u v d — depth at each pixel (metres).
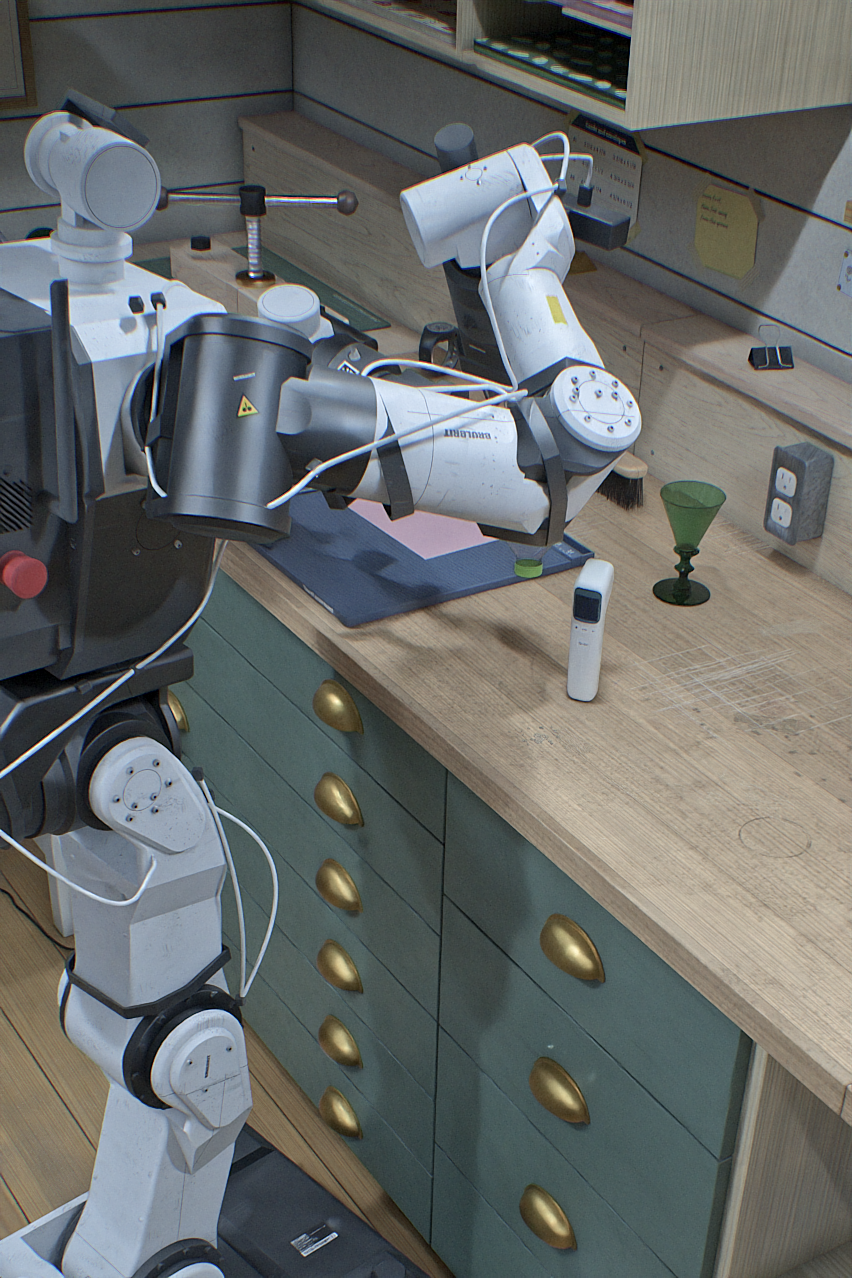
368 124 2.971
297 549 2.194
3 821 1.579
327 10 2.971
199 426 1.311
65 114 1.426
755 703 1.971
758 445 2.250
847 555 2.174
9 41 2.838
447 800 1.976
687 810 1.796
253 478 1.315
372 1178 2.630
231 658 2.367
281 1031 2.630
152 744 1.639
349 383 1.348
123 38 2.939
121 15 2.919
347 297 2.966
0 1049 2.814
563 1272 2.086
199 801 1.713
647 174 2.426
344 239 2.947
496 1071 2.076
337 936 2.349
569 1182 2.006
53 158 1.405
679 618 2.121
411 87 2.834
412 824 2.066
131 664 1.594
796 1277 1.873
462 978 2.077
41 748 1.567
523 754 1.866
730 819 1.787
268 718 2.324
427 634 2.061
